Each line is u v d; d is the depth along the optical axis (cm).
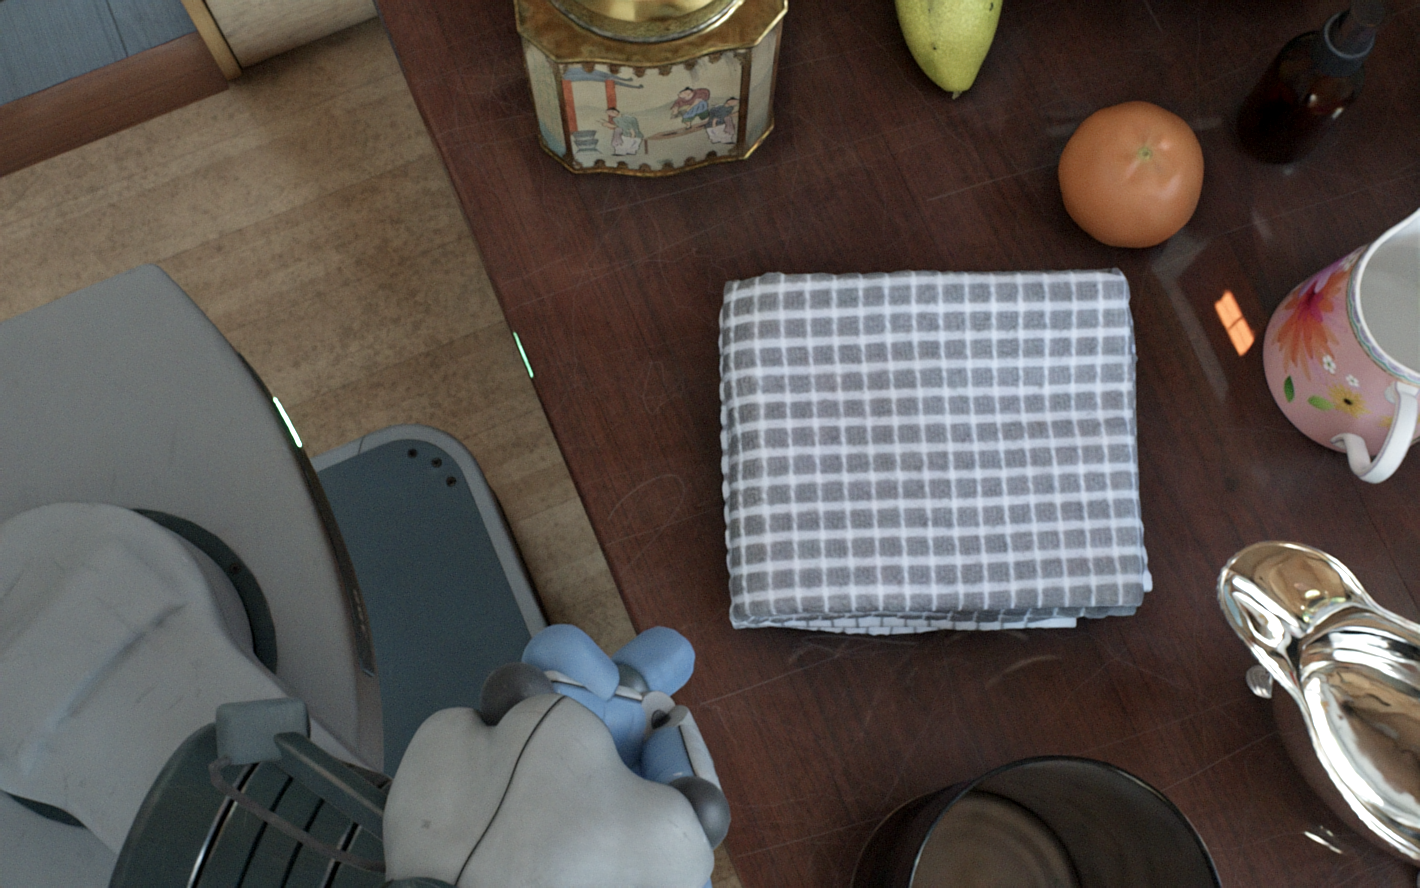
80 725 79.7
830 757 76.8
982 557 72.2
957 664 77.7
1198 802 76.4
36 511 82.4
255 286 177.6
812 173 82.9
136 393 91.4
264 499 90.1
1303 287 78.5
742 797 76.4
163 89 181.8
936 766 76.7
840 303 73.6
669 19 70.4
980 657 77.8
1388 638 72.1
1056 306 73.6
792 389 73.6
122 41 183.4
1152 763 76.7
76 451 90.7
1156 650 77.8
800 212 82.4
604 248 82.0
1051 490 73.1
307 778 54.2
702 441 79.9
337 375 175.5
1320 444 80.0
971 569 72.0
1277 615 68.7
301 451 94.4
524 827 49.5
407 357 176.0
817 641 77.9
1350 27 72.2
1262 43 84.4
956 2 79.6
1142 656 77.8
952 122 83.5
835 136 83.3
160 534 82.1
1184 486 79.5
